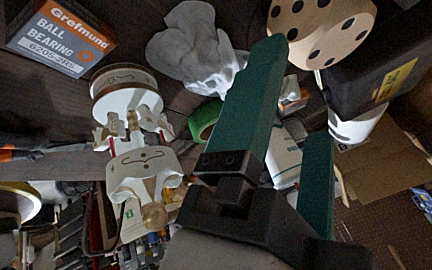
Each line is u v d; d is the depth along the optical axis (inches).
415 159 25.28
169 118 15.01
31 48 6.97
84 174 17.91
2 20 6.80
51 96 9.96
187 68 9.94
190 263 3.13
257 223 2.92
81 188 89.67
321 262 3.53
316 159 7.45
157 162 7.89
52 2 6.09
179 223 3.77
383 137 27.45
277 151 18.72
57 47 7.23
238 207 3.13
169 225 77.76
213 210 4.15
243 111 4.11
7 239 22.21
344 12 7.34
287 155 18.30
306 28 8.00
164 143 8.84
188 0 8.23
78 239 96.06
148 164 7.71
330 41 8.23
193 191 4.05
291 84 15.59
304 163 7.62
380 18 10.21
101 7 7.45
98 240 101.65
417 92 24.57
